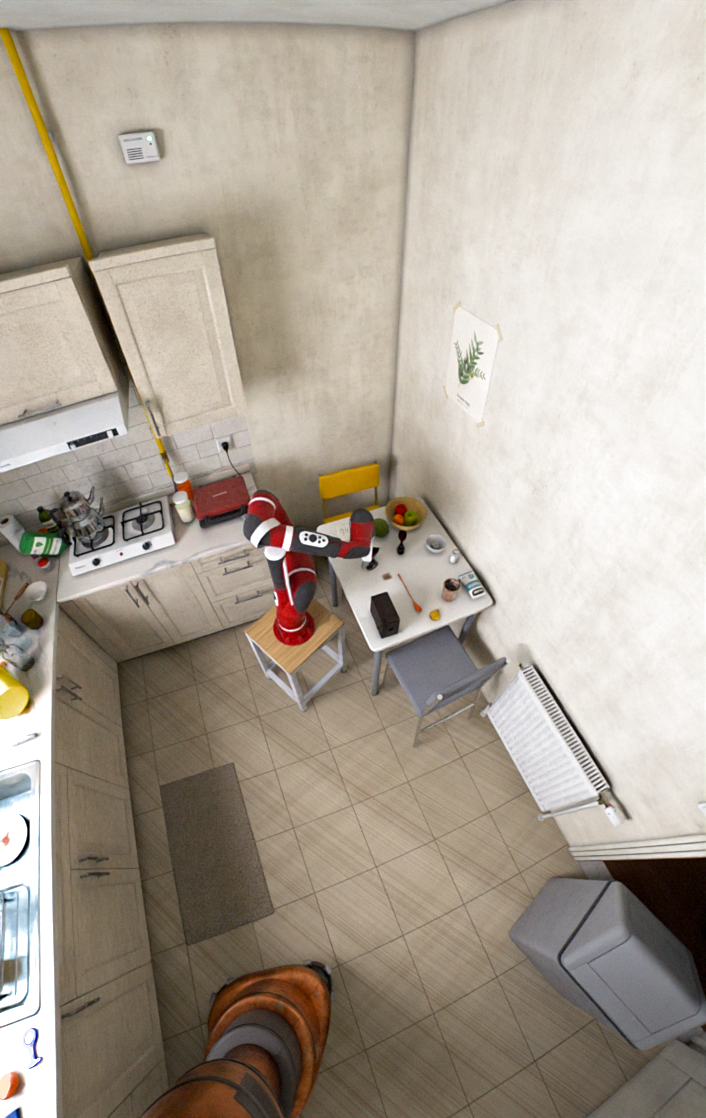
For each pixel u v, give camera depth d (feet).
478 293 4.688
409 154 4.848
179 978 5.178
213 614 8.151
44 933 3.460
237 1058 3.172
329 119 4.295
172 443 6.899
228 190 4.511
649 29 2.092
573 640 5.033
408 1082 4.464
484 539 6.505
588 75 2.537
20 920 3.521
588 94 2.596
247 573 7.649
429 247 5.238
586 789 4.952
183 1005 4.973
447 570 7.040
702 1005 3.157
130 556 6.506
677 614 3.445
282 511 5.666
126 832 5.928
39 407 4.614
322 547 5.232
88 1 2.488
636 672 4.104
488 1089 4.390
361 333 6.721
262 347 6.280
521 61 2.957
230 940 5.520
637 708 4.198
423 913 5.766
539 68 2.845
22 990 3.166
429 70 3.941
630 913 3.861
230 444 7.352
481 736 7.590
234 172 4.389
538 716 5.737
